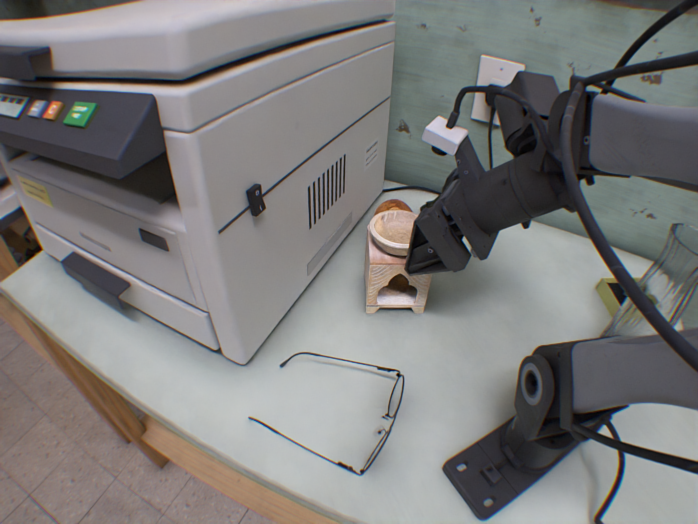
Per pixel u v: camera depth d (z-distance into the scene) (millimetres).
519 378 329
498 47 563
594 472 340
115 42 235
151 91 250
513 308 533
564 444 309
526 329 503
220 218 321
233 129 300
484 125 655
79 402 1139
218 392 420
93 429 1071
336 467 361
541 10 495
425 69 641
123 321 489
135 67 242
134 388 413
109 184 388
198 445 382
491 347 480
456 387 435
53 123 278
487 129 657
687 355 114
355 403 419
